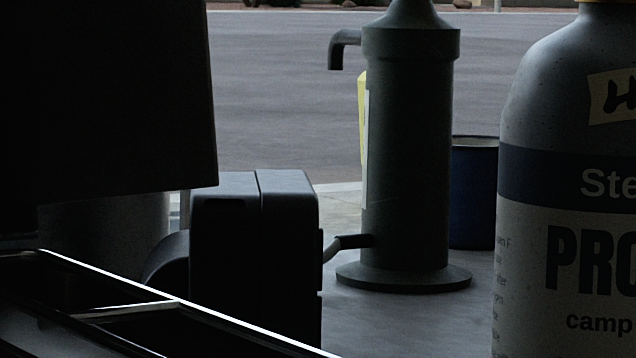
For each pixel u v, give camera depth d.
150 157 0.619
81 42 0.668
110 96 0.647
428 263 1.071
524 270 0.641
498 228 0.662
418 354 0.886
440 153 1.067
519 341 0.646
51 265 0.708
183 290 0.792
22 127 0.729
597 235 0.620
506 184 0.651
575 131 0.619
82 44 0.668
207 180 0.581
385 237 1.069
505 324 0.655
